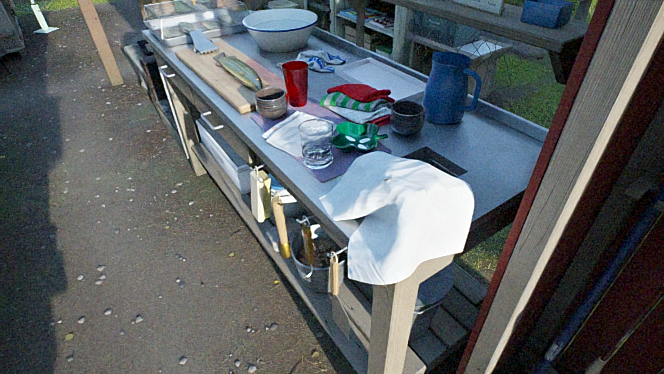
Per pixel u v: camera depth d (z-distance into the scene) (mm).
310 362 1442
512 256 720
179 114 2096
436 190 707
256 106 1109
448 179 739
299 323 1573
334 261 838
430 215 712
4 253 1907
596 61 481
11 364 1464
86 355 1486
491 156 968
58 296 1700
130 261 1848
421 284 1126
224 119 1199
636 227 790
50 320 1608
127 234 1992
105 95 3297
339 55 1501
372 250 725
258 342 1512
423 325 1209
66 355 1487
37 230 2028
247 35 1758
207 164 2080
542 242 651
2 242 1965
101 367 1448
